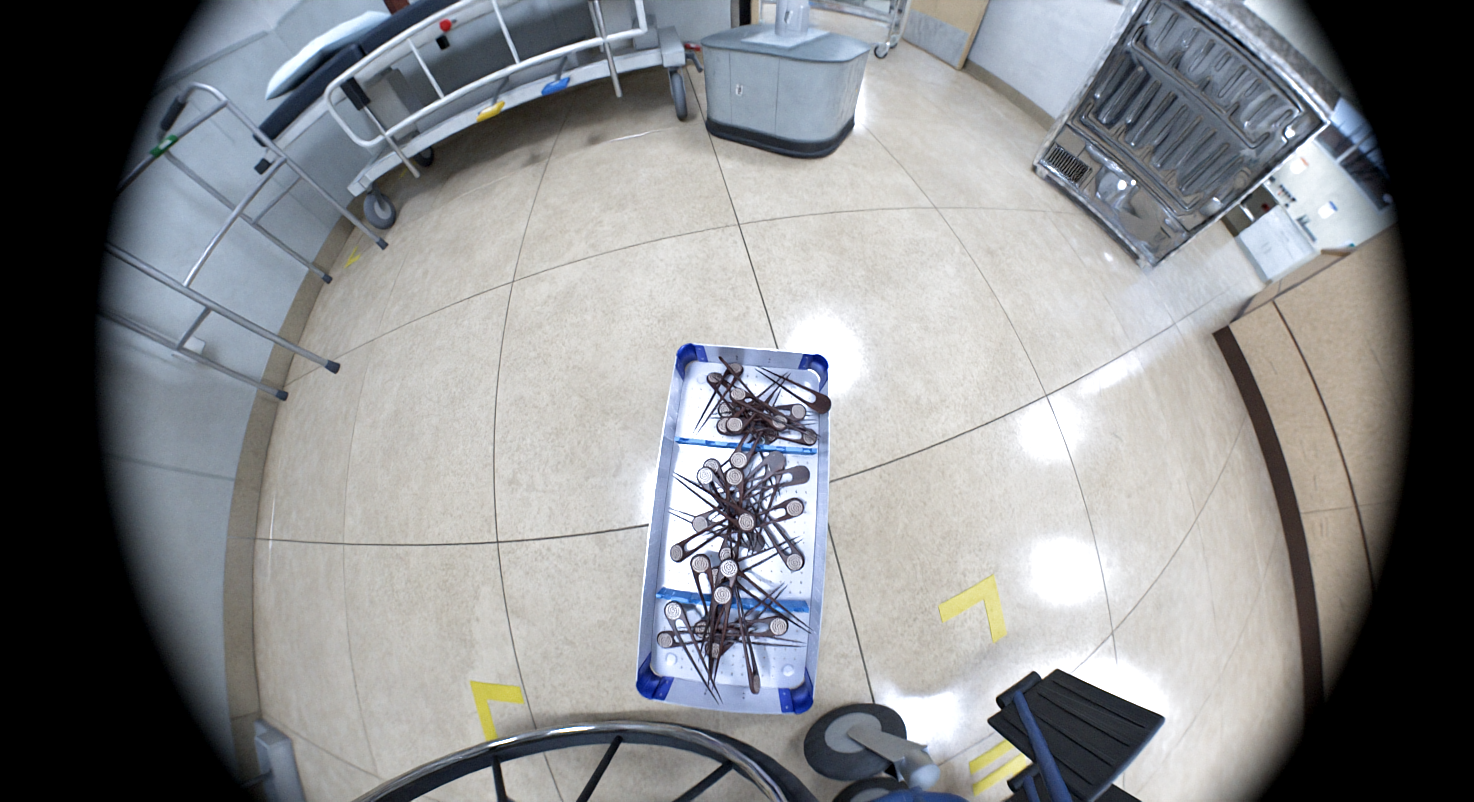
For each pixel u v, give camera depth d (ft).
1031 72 3.822
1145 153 1.766
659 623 1.267
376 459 1.471
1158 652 0.878
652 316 1.975
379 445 1.517
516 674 1.064
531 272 2.143
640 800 0.803
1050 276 2.284
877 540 1.463
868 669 1.179
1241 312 2.371
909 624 1.270
